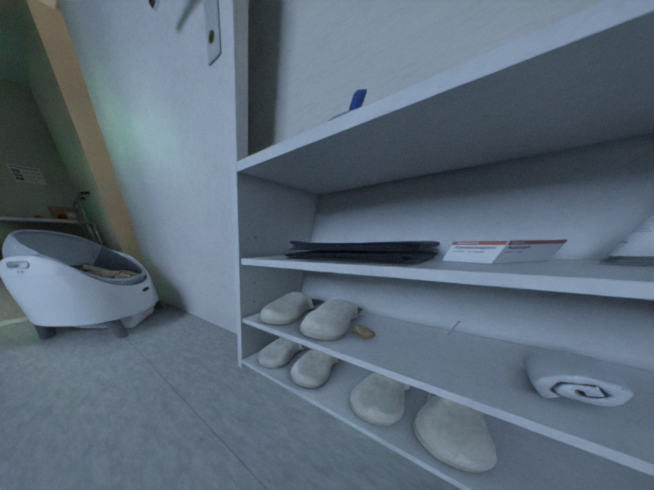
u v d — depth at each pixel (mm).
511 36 261
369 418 367
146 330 892
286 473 329
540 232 293
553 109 176
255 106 521
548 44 121
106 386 541
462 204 333
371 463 342
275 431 403
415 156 269
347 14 348
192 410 458
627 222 248
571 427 196
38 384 553
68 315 705
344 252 406
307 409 455
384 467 336
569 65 132
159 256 1037
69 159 2275
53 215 2455
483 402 228
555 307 313
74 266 905
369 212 426
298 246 349
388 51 335
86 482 322
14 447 380
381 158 274
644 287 135
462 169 318
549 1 238
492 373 278
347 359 330
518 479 285
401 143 233
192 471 335
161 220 852
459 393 242
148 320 1011
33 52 1658
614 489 272
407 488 307
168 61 479
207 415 444
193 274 862
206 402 480
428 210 364
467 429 312
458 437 303
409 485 311
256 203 369
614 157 237
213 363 637
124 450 371
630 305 270
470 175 315
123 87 641
